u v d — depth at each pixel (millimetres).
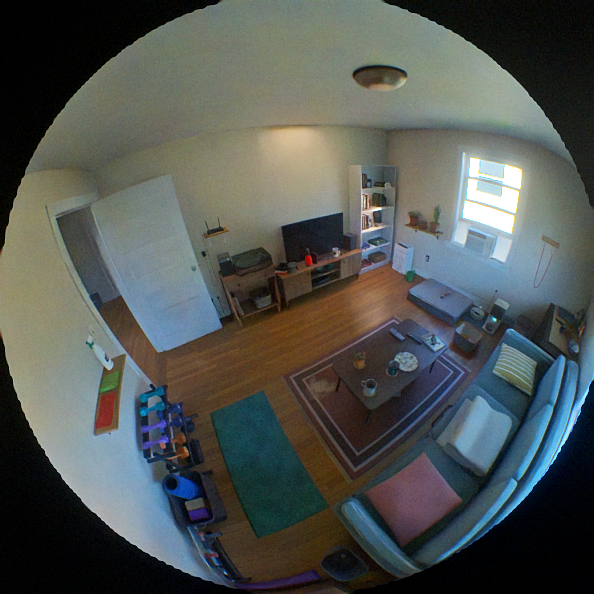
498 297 2248
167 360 2377
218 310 2958
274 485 1233
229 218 2455
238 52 483
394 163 3018
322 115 1830
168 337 2438
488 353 1913
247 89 916
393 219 3431
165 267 2092
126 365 1380
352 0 150
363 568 522
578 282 1065
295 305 3108
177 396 1940
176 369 2253
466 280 2665
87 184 1264
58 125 257
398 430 1488
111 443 754
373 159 3005
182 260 2166
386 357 1670
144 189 1623
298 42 465
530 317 1836
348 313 2839
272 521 991
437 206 2684
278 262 3090
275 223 2784
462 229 2533
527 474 395
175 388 2026
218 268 2682
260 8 208
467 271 2607
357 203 3016
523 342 1283
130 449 895
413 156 2657
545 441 474
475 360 1887
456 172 2192
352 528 618
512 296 2044
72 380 686
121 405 1065
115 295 3950
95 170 1397
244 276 2441
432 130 2176
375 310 2827
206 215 2300
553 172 977
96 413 758
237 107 1227
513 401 1019
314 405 1803
